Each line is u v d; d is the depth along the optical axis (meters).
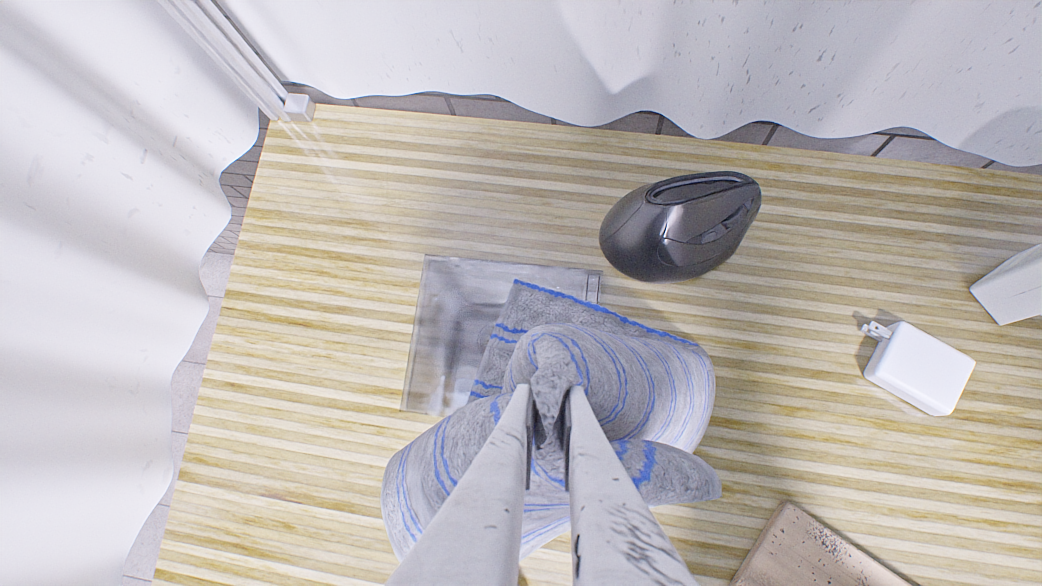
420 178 0.520
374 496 0.462
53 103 0.345
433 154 0.524
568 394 0.159
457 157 0.521
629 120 0.571
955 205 0.472
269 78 0.502
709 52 0.406
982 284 0.439
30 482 0.351
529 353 0.219
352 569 0.451
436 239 0.506
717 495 0.206
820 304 0.465
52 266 0.358
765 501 0.436
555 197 0.505
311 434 0.478
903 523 0.424
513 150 0.518
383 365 0.485
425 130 0.530
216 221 0.514
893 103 0.446
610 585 0.082
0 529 0.346
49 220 0.357
